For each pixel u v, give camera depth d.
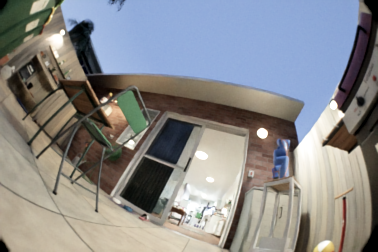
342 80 0.337
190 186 8.130
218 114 2.773
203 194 8.278
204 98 3.067
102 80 4.082
